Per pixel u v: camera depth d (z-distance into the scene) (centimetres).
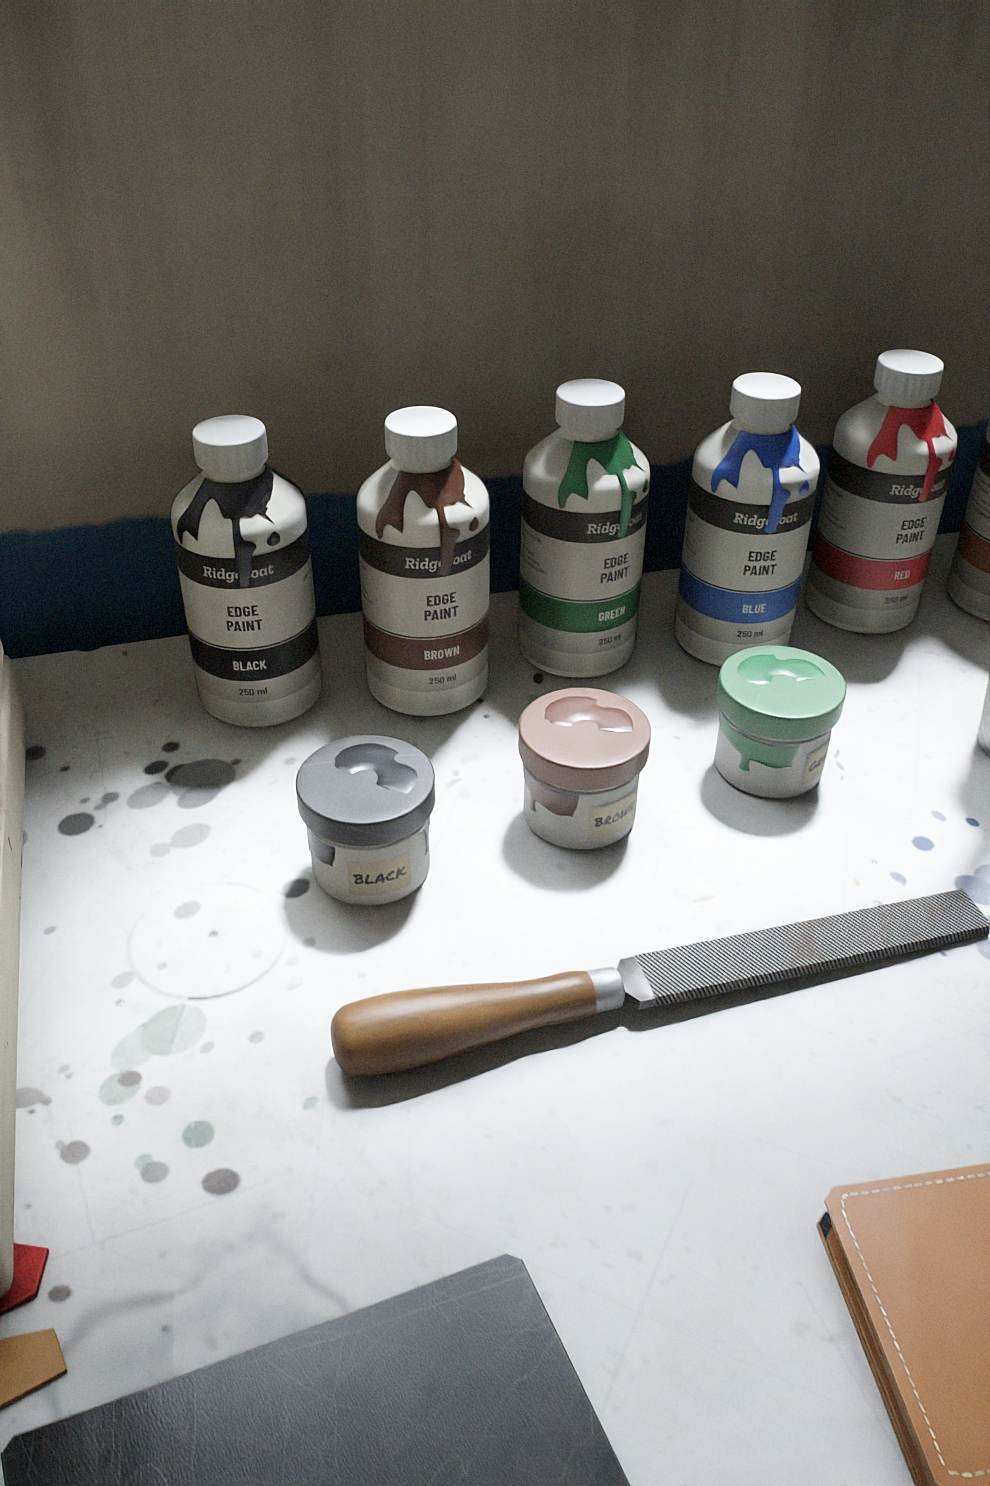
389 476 56.3
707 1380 36.9
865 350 72.0
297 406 65.5
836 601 67.4
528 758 52.8
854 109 63.3
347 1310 38.6
